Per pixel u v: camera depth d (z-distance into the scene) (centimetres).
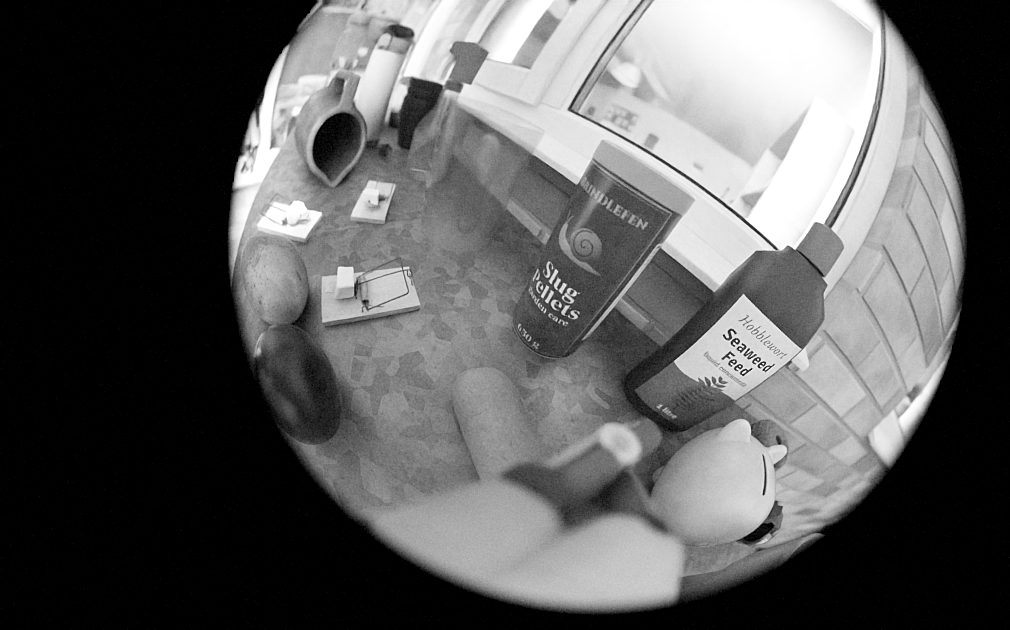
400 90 36.0
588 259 15.1
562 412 15.9
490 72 43.2
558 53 34.2
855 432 12.1
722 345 14.7
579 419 16.0
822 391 18.5
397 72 23.2
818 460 16.0
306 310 6.9
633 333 29.9
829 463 13.8
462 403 9.7
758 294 13.3
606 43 32.9
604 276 15.5
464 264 23.8
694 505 6.3
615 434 5.1
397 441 6.7
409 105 29.8
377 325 12.0
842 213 20.5
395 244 19.1
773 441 12.4
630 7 28.5
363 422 5.8
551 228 36.4
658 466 14.0
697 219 30.7
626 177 12.9
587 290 16.1
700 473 8.4
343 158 17.9
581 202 14.9
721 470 7.9
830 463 13.6
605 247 14.6
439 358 13.9
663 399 17.5
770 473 6.7
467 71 24.7
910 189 8.6
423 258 20.5
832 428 16.0
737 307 14.2
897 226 11.2
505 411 10.2
